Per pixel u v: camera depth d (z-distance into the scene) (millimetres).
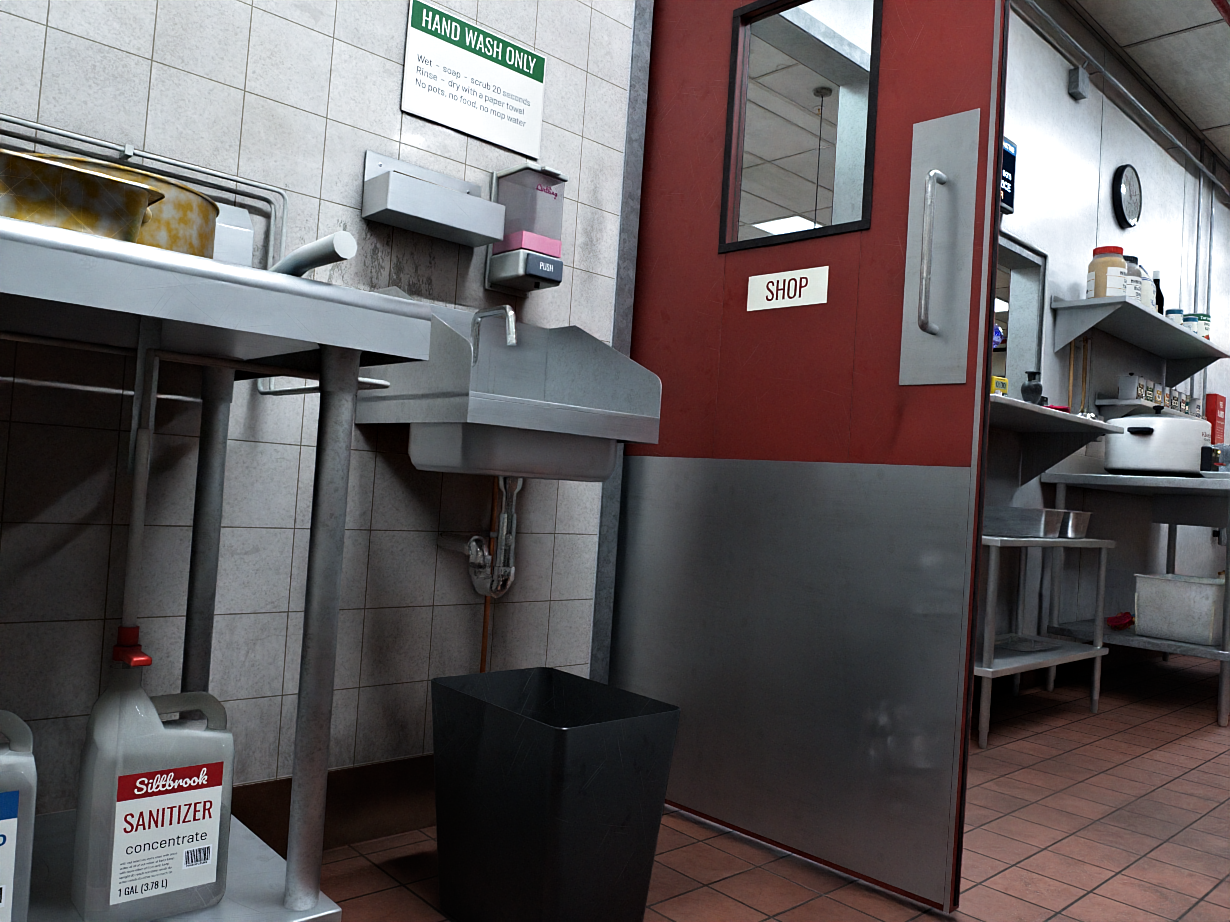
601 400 1874
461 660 1924
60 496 1417
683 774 2033
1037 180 3739
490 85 1925
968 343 1638
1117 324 4076
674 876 1721
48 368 1401
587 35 2109
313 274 1684
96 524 1453
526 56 1985
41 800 1409
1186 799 2396
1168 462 3556
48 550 1408
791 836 1827
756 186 7895
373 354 1201
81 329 1224
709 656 2003
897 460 1721
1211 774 2652
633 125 2204
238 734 1613
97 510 1453
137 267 884
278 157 1634
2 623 1369
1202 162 5111
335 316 1022
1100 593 3409
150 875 1032
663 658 2097
